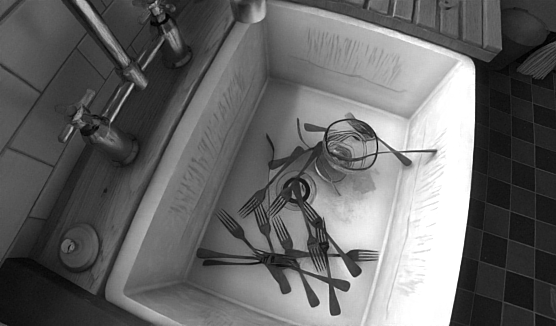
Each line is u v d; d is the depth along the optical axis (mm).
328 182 599
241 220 575
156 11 320
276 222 556
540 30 1281
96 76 355
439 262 330
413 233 441
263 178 604
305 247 554
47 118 299
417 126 582
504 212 1180
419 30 427
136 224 346
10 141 265
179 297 412
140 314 308
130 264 328
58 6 266
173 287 457
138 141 373
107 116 309
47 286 281
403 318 365
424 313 318
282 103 667
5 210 279
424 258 374
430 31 420
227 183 602
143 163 364
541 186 1219
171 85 406
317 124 646
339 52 534
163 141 375
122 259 330
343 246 553
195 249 553
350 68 565
